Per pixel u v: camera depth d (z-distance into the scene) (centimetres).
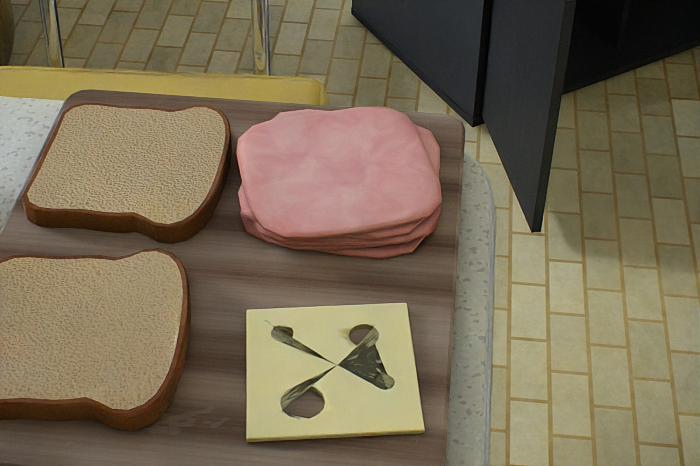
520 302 170.3
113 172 69.0
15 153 75.2
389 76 212.0
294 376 58.8
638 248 179.0
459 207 69.0
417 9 201.9
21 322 60.1
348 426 56.5
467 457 57.8
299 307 62.3
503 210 185.2
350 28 223.6
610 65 210.0
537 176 170.2
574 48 213.9
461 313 65.0
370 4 216.7
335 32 222.6
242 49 218.1
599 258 177.3
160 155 70.2
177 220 65.9
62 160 69.7
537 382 159.2
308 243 65.0
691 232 181.7
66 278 62.4
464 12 188.8
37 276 62.5
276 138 70.3
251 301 63.1
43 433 56.5
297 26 224.0
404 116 72.0
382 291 63.7
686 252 178.4
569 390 158.2
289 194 66.5
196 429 56.7
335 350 60.1
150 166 69.4
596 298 171.1
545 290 172.2
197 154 70.3
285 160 68.8
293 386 58.3
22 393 56.6
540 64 162.9
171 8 228.4
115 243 66.4
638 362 162.0
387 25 213.6
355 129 71.0
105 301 61.2
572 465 149.1
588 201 187.0
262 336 60.7
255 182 67.3
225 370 59.5
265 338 60.6
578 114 204.0
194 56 216.3
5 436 56.3
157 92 131.3
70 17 225.8
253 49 134.6
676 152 196.4
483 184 73.2
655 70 214.0
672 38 216.6
